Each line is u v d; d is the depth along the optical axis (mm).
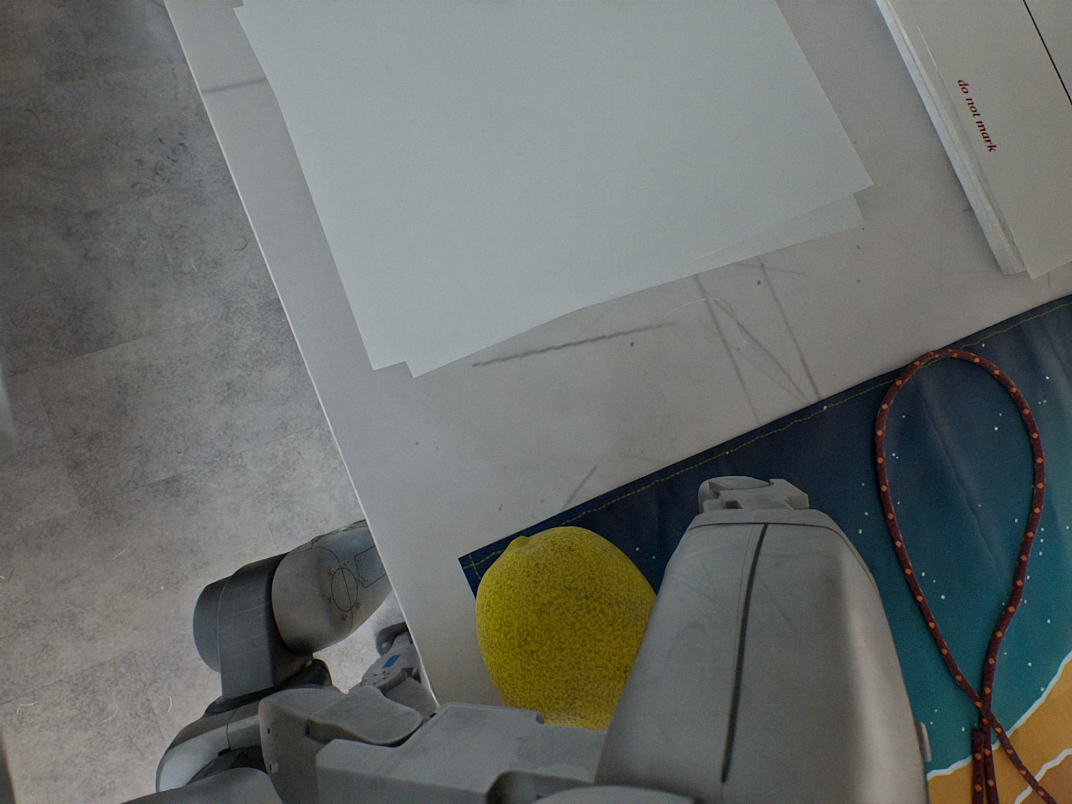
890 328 300
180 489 1038
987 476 297
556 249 265
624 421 263
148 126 1119
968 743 273
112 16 1136
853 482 281
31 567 975
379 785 83
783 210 294
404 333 245
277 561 440
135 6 1148
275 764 111
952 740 271
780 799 53
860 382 291
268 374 1097
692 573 89
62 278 1049
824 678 65
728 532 102
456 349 249
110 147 1099
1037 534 298
